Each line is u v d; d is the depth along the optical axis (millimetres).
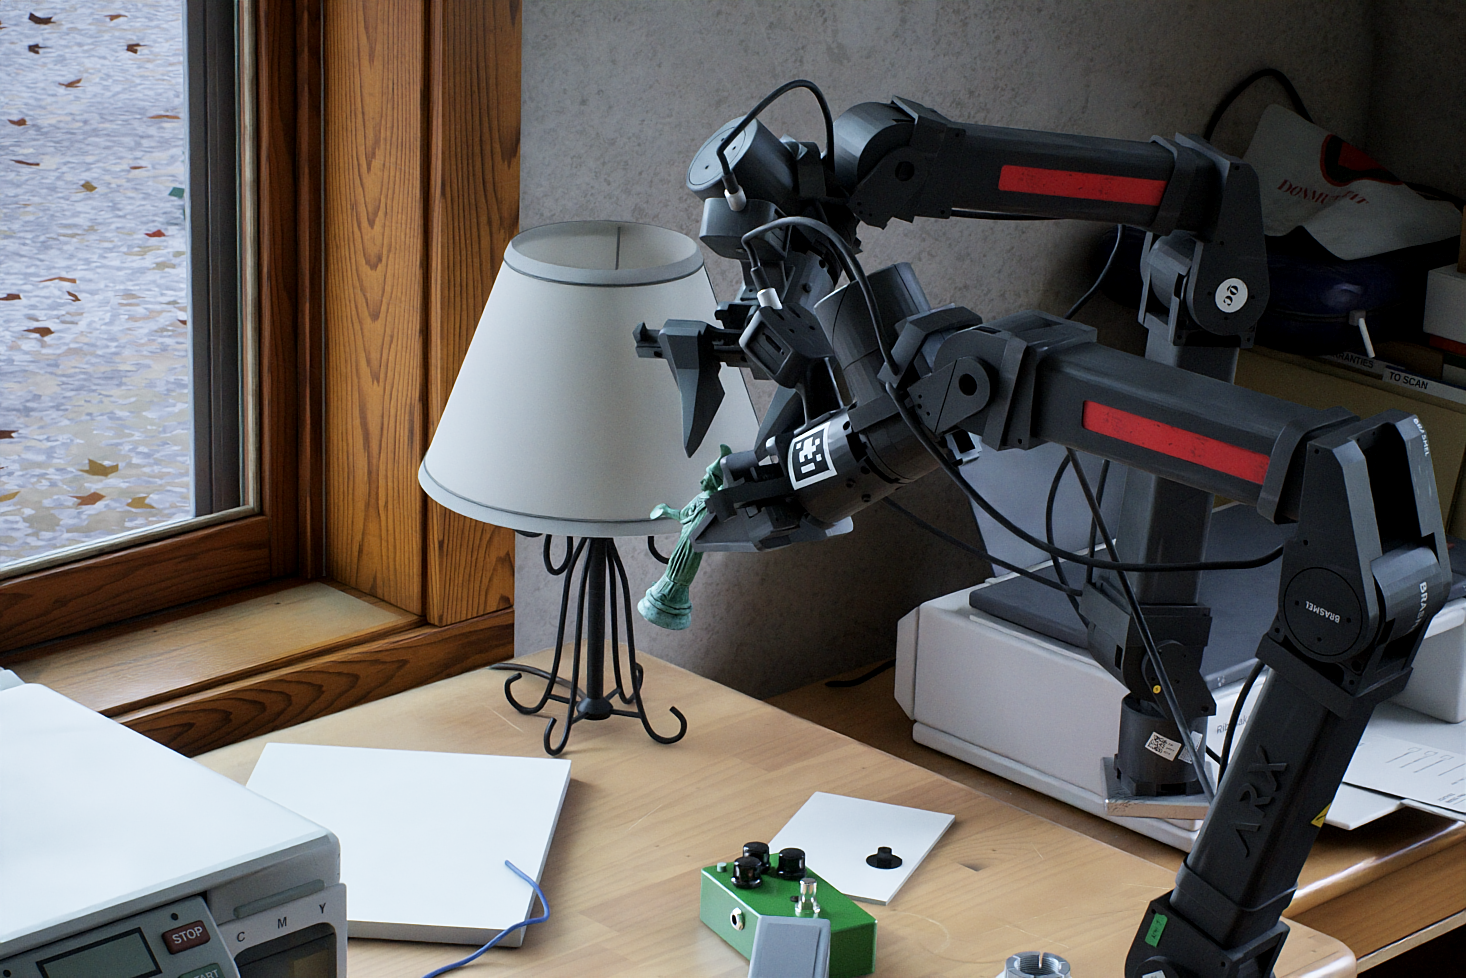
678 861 2586
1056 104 3298
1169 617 2630
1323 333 3198
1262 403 2079
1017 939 2488
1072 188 2511
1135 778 2685
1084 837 2646
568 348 2623
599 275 2621
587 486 2619
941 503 3327
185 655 2835
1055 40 3275
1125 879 2582
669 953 2452
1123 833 2926
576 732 2793
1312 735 2071
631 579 3080
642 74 2945
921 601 3342
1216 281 2547
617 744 2775
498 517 2634
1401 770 2980
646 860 2586
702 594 3143
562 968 2426
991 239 3284
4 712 2273
